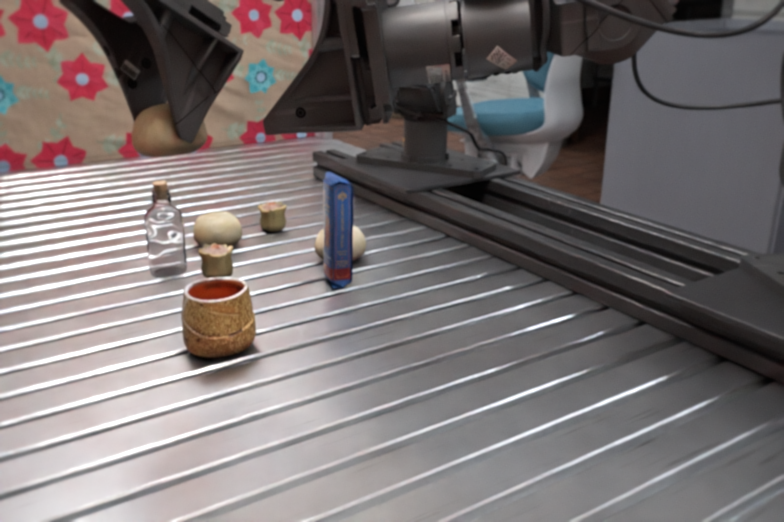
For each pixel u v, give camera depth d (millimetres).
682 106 741
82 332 713
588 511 478
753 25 532
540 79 2867
